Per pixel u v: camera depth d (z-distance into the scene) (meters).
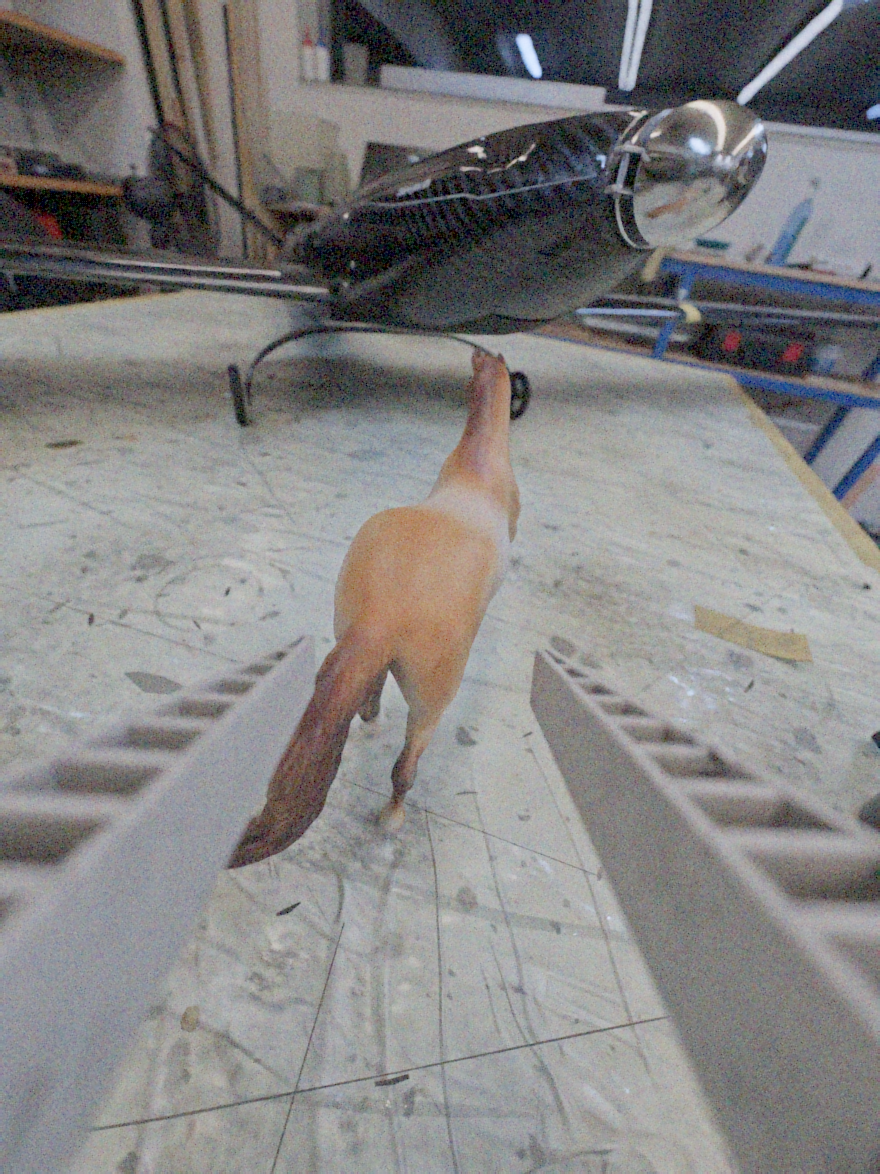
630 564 0.363
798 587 0.366
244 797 0.062
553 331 1.842
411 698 0.134
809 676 0.287
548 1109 0.132
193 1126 0.122
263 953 0.151
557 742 0.082
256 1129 0.123
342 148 2.027
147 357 0.619
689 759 0.056
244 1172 0.117
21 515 0.318
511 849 0.186
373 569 0.128
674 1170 0.126
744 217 1.787
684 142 0.150
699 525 0.429
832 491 1.908
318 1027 0.139
